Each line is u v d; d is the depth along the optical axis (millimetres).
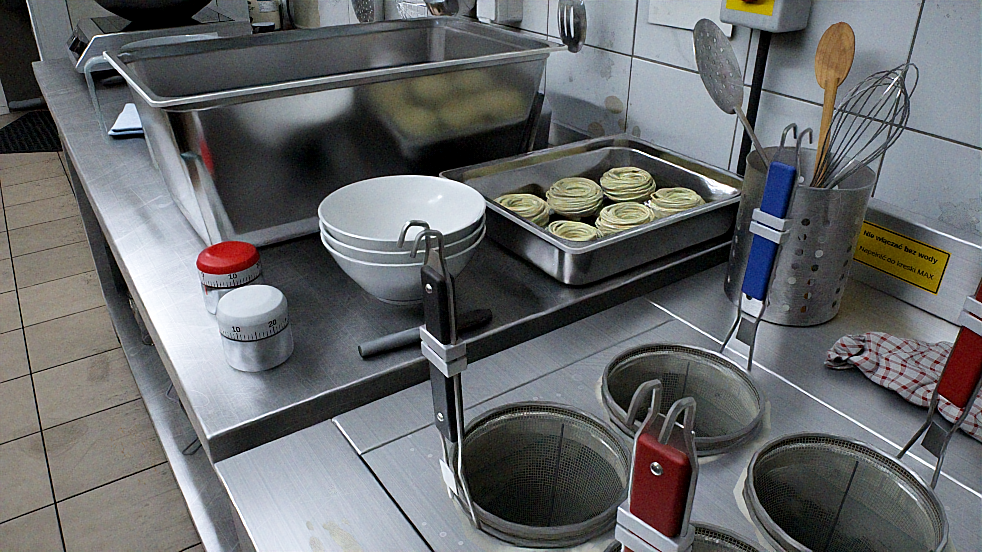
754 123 867
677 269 828
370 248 656
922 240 711
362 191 771
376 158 866
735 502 496
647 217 838
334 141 819
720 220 856
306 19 2014
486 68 890
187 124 711
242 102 728
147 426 1855
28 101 4527
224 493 1416
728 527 476
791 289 680
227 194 775
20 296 2441
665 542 276
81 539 1518
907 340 633
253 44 998
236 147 752
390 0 1580
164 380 1742
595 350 661
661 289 765
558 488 589
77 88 1535
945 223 712
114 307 2045
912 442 503
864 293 762
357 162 853
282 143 781
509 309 724
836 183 627
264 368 622
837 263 668
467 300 739
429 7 1273
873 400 598
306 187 830
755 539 467
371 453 537
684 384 654
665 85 995
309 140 799
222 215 786
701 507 492
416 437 553
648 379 707
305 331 683
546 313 723
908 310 731
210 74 974
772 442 527
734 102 710
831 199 632
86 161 1109
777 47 834
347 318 705
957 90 681
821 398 600
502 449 574
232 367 630
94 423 1860
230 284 685
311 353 651
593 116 1135
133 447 1782
